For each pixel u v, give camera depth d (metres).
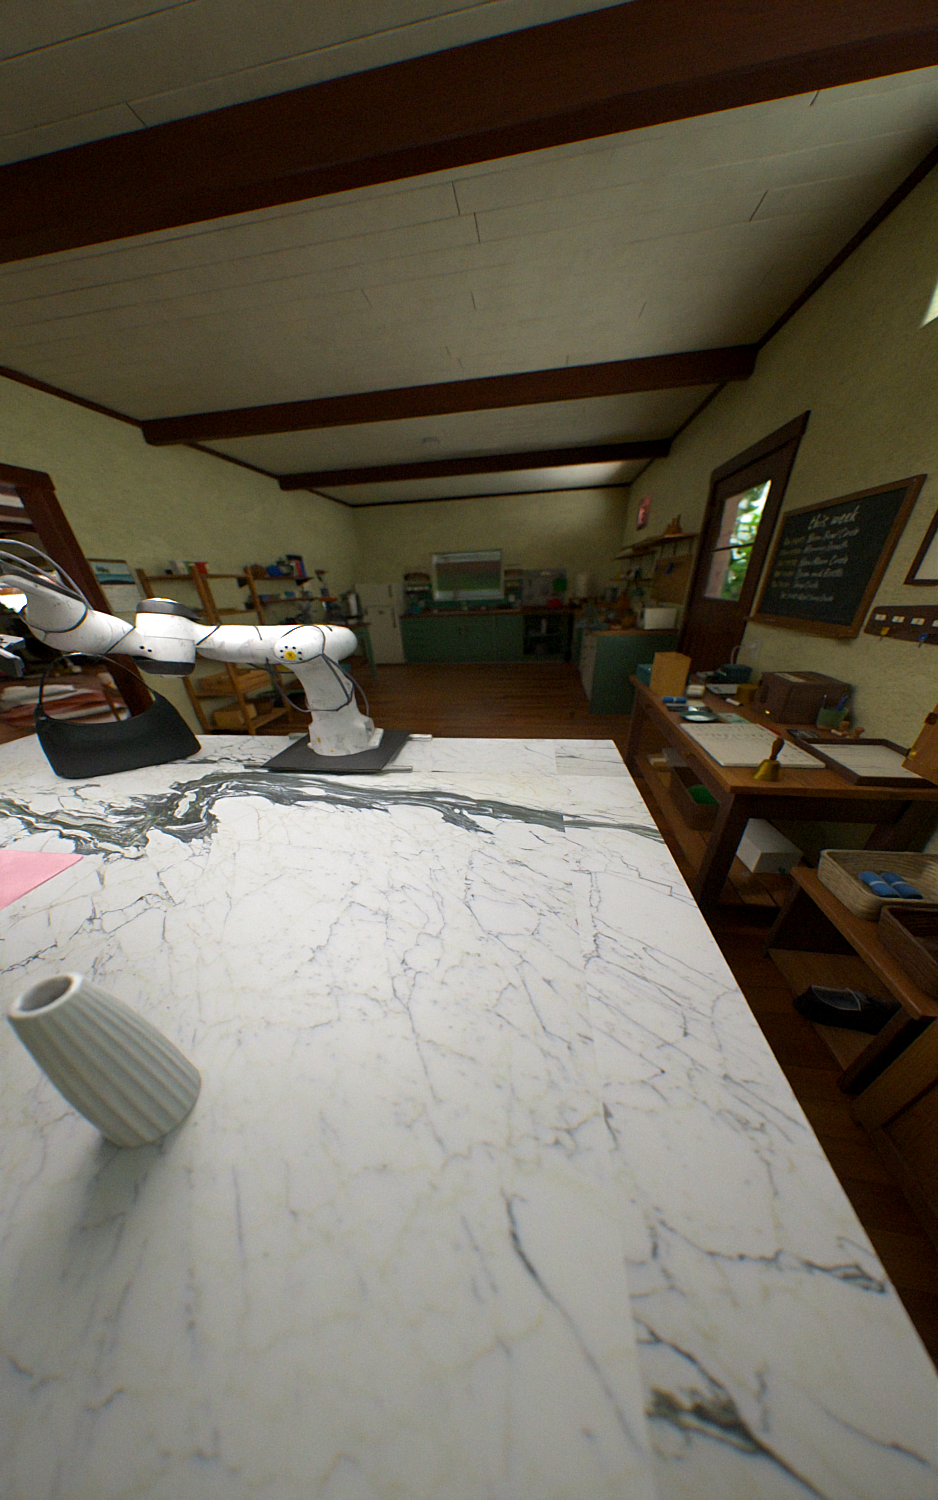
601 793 0.887
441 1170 0.328
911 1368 0.239
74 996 0.288
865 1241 0.284
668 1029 0.422
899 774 1.117
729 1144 0.335
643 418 3.221
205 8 0.861
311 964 0.513
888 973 0.868
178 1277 0.282
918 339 1.263
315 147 1.045
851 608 1.474
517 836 0.751
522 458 3.961
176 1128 0.361
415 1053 0.410
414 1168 0.329
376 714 4.103
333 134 1.029
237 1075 0.398
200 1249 0.293
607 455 3.851
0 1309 0.272
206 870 0.696
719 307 1.909
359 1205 0.311
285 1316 0.265
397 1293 0.272
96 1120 0.324
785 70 0.900
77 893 0.655
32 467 2.281
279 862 0.708
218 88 0.998
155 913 0.606
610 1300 0.265
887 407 1.369
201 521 3.421
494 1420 0.229
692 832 1.772
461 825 0.793
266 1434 0.228
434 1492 0.212
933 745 0.901
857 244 1.513
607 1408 0.231
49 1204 0.319
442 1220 0.302
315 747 1.116
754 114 1.107
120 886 0.666
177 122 1.058
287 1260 0.287
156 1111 0.344
